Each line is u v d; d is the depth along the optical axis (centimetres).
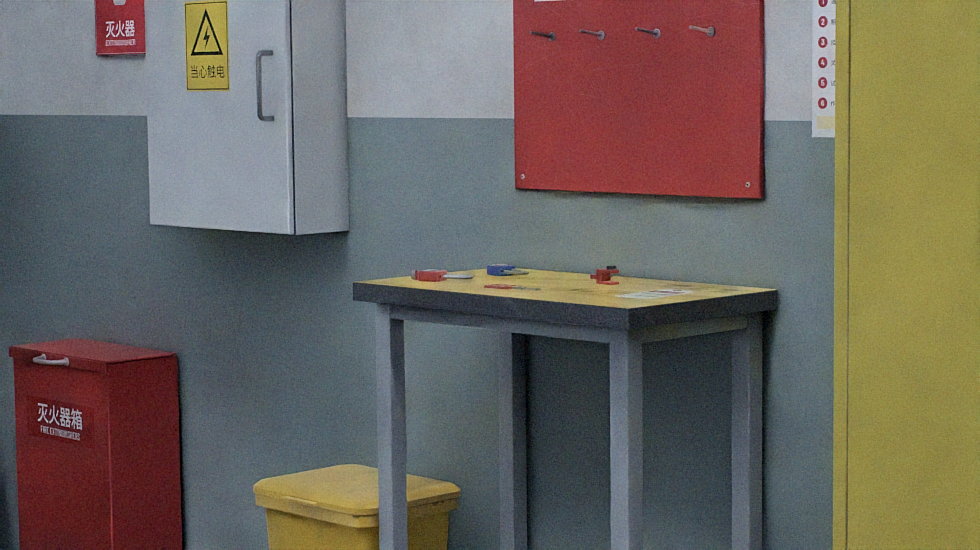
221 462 490.5
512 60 410.4
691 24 374.5
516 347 409.4
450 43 423.0
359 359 451.1
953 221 285.7
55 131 531.8
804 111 359.7
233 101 449.4
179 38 462.0
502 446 412.5
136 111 505.2
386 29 436.8
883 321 295.3
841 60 297.2
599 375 399.5
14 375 513.1
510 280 386.5
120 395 486.3
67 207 530.4
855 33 295.1
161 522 496.8
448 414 431.6
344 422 456.4
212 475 493.5
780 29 362.1
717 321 358.9
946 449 289.3
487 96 416.3
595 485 402.5
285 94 436.3
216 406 490.3
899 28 289.7
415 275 388.6
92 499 491.8
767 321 368.8
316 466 464.6
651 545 393.0
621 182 389.7
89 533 493.8
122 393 486.7
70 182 528.5
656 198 385.6
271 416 475.2
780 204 364.8
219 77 452.3
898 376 294.2
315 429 463.9
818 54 356.4
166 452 496.6
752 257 370.2
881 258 294.8
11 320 554.2
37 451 508.0
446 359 430.8
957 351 286.8
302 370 465.7
